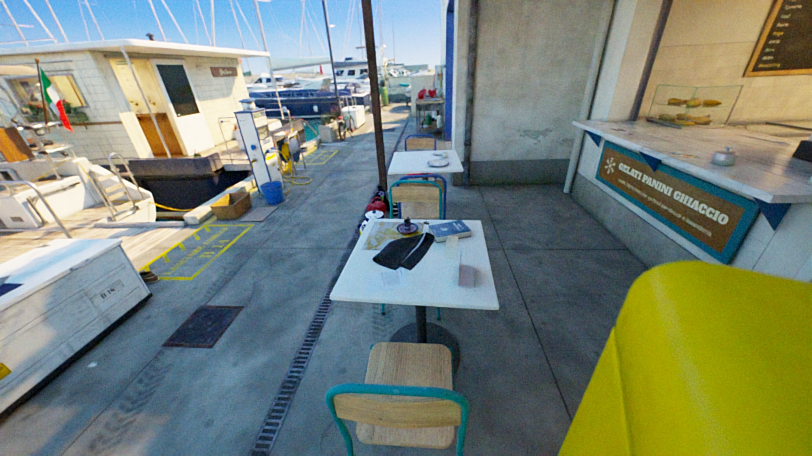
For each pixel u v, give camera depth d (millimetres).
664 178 2090
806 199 1226
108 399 1546
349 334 1847
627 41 2517
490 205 3437
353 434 1335
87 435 1391
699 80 2811
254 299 2187
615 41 2677
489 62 3329
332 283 2305
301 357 1713
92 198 4084
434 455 1246
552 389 1471
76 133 5339
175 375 1651
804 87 2766
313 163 5476
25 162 3923
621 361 362
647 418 267
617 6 2644
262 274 2460
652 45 2568
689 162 1654
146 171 5303
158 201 5593
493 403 1425
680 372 250
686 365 250
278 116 18167
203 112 6986
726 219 1652
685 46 2695
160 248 2938
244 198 3591
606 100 2824
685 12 2586
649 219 2279
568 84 3365
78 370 1714
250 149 3854
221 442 1334
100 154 5499
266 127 3990
